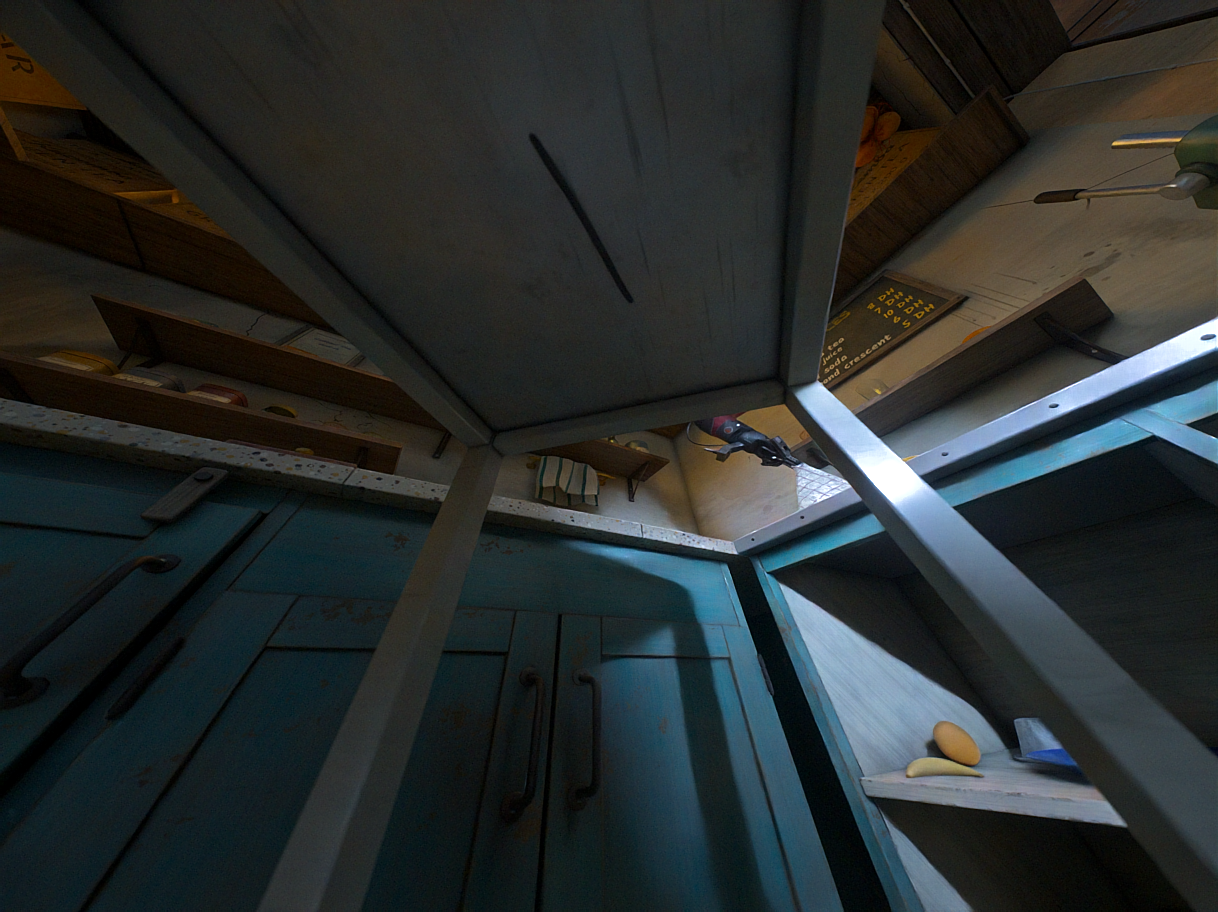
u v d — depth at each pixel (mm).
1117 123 861
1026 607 165
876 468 244
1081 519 609
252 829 243
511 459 1344
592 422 377
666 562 625
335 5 164
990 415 838
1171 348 333
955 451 444
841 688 518
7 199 1032
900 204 1141
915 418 971
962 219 1100
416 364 311
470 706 345
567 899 280
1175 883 118
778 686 996
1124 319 716
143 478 369
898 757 474
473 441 386
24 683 232
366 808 173
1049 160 957
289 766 269
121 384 724
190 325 914
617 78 187
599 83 188
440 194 224
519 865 282
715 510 1512
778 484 1285
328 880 152
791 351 307
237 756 262
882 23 994
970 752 459
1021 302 878
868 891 693
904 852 386
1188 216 699
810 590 661
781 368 342
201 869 224
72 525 307
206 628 299
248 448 404
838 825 770
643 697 426
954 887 383
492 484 370
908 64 1063
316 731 288
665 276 272
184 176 193
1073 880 458
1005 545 699
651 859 324
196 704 267
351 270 259
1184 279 671
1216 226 664
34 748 231
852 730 472
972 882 396
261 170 211
